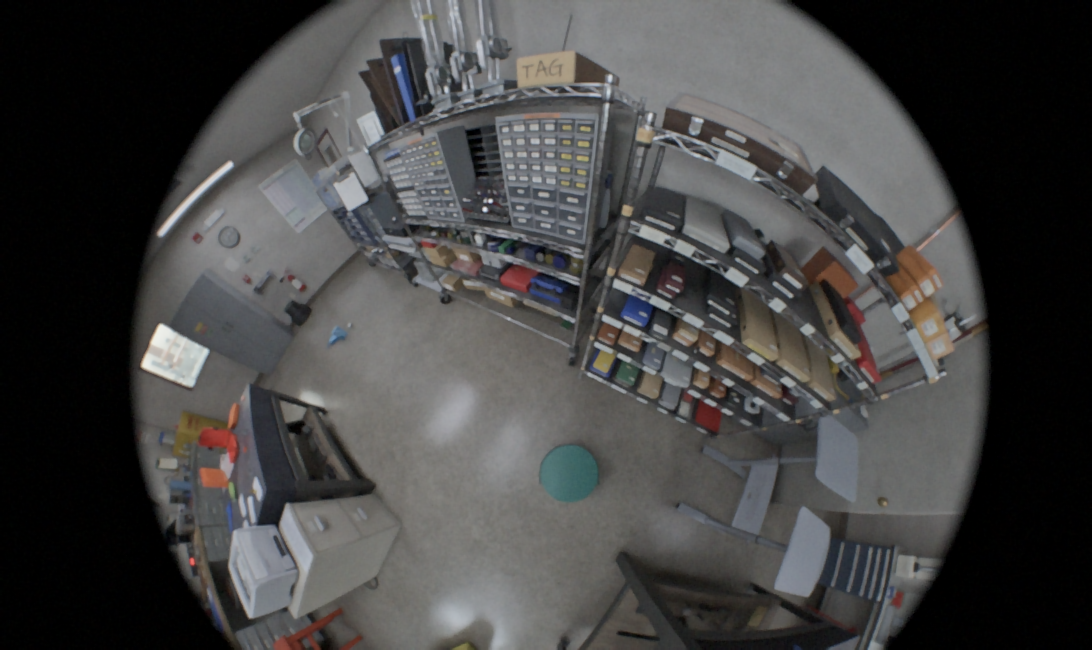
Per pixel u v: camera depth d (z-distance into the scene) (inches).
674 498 44.82
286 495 15.87
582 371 54.29
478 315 70.07
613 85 7.64
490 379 59.54
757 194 18.72
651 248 27.68
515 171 20.89
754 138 5.33
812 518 13.21
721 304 20.03
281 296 57.41
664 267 24.05
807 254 19.34
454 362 61.83
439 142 17.71
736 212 23.79
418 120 13.67
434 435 51.62
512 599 32.67
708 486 45.45
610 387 58.96
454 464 48.50
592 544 40.39
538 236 29.20
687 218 15.59
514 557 38.45
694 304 22.62
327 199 40.56
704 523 37.42
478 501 44.63
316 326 71.16
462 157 22.76
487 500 44.92
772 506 39.46
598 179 17.02
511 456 50.28
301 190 39.31
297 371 58.47
